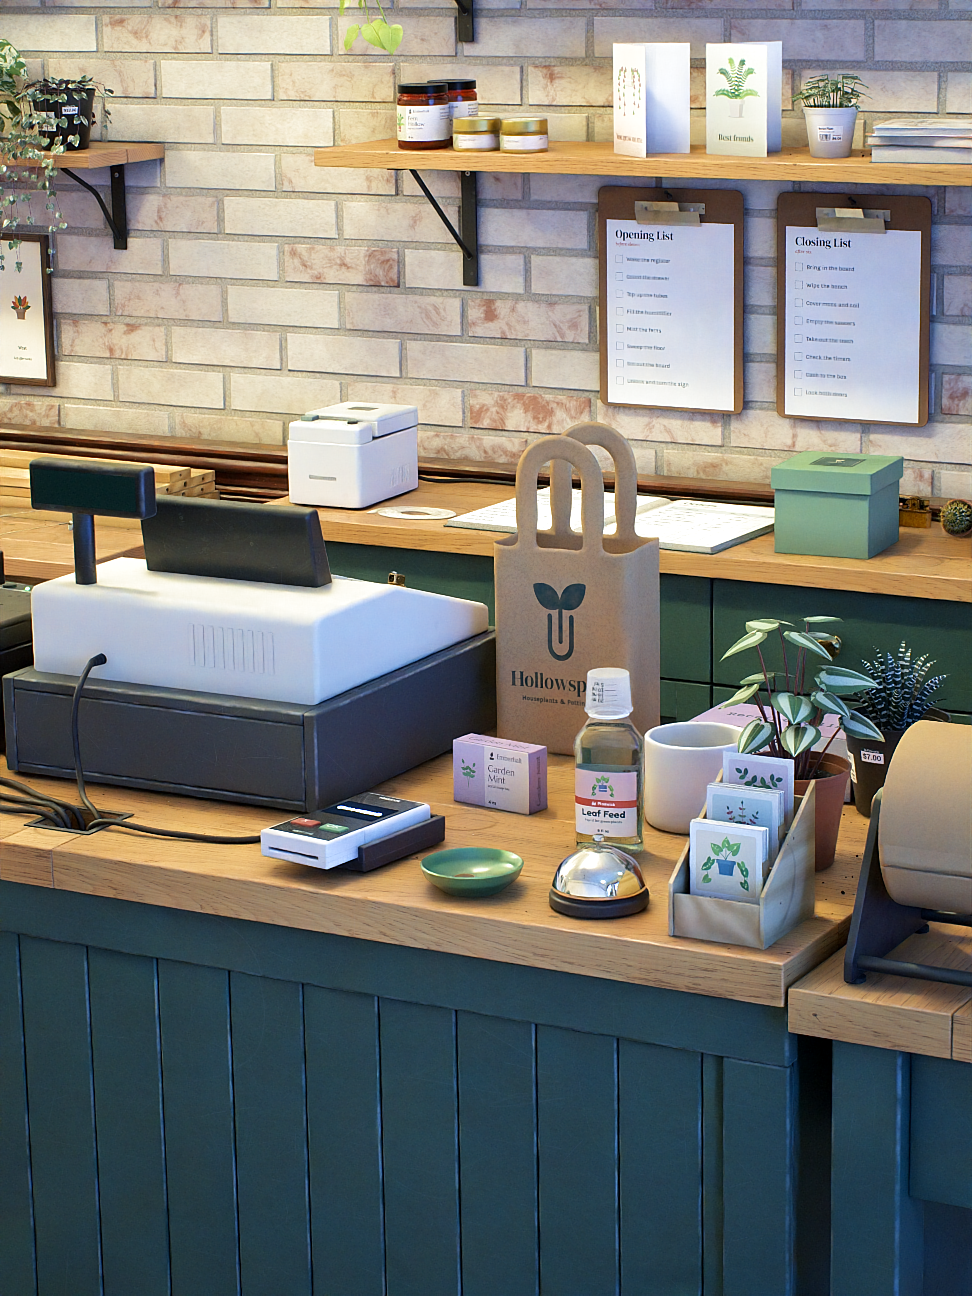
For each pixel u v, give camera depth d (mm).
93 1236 3003
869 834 2566
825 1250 2717
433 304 4765
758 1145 2621
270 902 2779
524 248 4674
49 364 5116
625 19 4516
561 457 3093
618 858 2677
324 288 4855
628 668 3114
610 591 3102
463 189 4691
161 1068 2924
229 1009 2870
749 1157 2628
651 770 2902
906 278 4381
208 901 2812
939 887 2514
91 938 2914
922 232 4356
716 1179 2658
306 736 2949
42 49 5010
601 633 3117
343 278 4831
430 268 4755
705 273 4525
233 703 2987
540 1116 2730
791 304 4471
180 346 5002
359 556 4474
